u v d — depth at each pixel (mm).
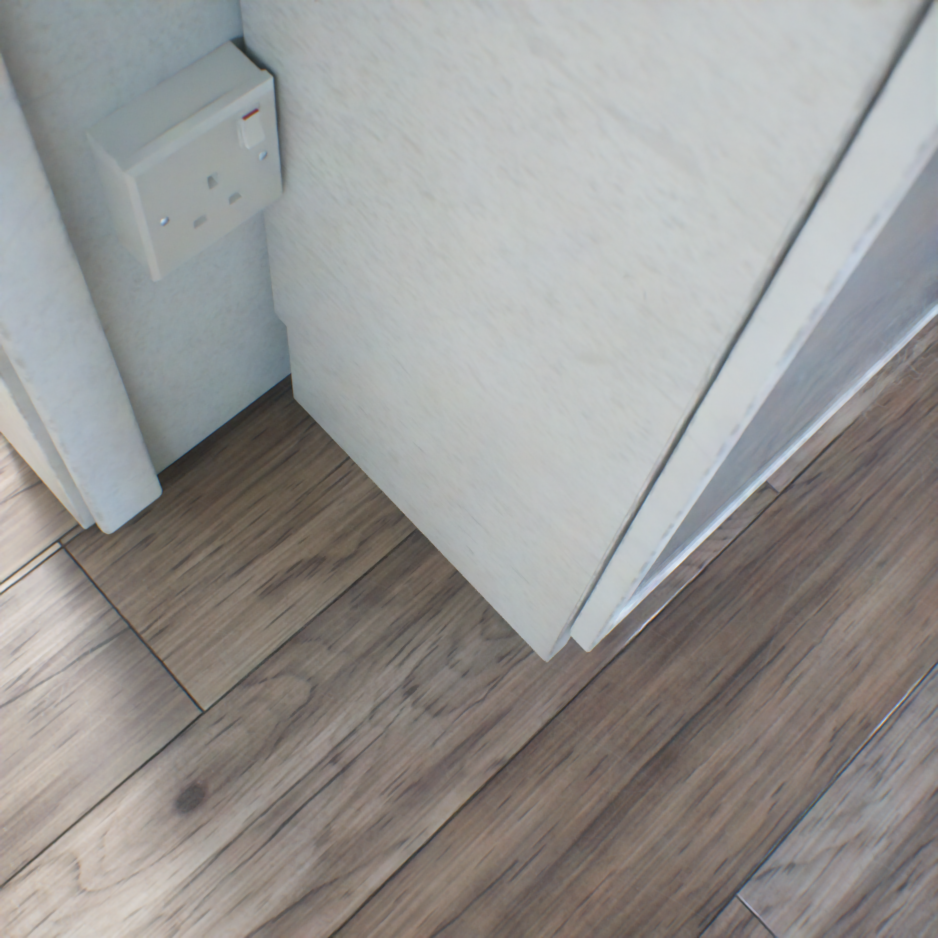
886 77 304
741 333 423
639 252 423
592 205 426
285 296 741
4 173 490
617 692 801
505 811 763
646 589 739
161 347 714
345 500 839
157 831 739
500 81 422
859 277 407
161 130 533
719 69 337
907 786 794
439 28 430
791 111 326
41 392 625
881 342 695
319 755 767
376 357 687
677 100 358
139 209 545
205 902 725
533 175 443
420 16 434
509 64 411
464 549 786
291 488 839
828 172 335
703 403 456
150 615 793
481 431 637
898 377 933
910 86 293
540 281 489
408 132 495
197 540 817
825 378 594
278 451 849
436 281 563
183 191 558
